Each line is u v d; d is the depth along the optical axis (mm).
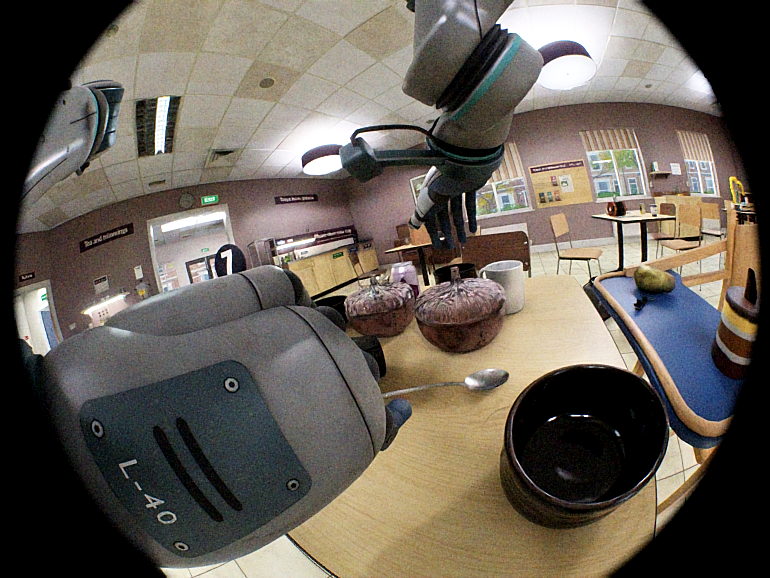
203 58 701
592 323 241
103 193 1057
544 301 376
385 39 1283
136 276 1952
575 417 110
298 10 680
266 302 55
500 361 258
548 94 2184
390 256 6025
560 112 2549
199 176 2672
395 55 1565
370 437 51
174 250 5340
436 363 301
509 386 207
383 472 142
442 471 131
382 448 86
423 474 133
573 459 79
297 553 261
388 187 5423
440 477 125
